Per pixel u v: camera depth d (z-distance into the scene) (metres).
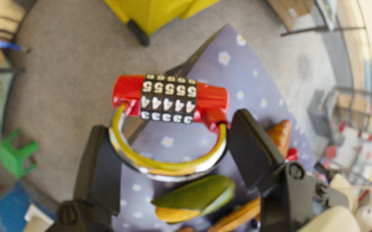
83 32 0.680
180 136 0.206
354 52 2.178
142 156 0.053
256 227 0.324
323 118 1.287
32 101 0.634
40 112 0.676
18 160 0.464
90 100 0.797
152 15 0.423
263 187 0.057
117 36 0.763
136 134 0.219
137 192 0.206
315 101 1.410
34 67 0.593
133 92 0.084
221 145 0.066
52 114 0.716
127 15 0.640
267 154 0.053
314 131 1.702
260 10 1.004
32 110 0.645
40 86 0.644
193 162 0.055
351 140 1.713
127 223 0.215
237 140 0.078
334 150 1.893
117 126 0.064
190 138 0.211
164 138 0.199
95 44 0.729
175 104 0.087
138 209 0.214
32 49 0.552
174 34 0.866
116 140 0.056
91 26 0.688
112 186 0.055
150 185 0.210
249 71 0.217
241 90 0.220
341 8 1.633
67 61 0.688
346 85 2.050
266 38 1.079
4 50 0.372
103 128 0.061
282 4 0.904
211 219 0.278
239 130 0.075
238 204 0.292
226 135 0.073
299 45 1.233
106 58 0.774
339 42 1.650
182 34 0.881
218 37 0.191
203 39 0.929
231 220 0.203
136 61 0.838
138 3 0.377
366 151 1.275
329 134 1.402
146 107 0.085
